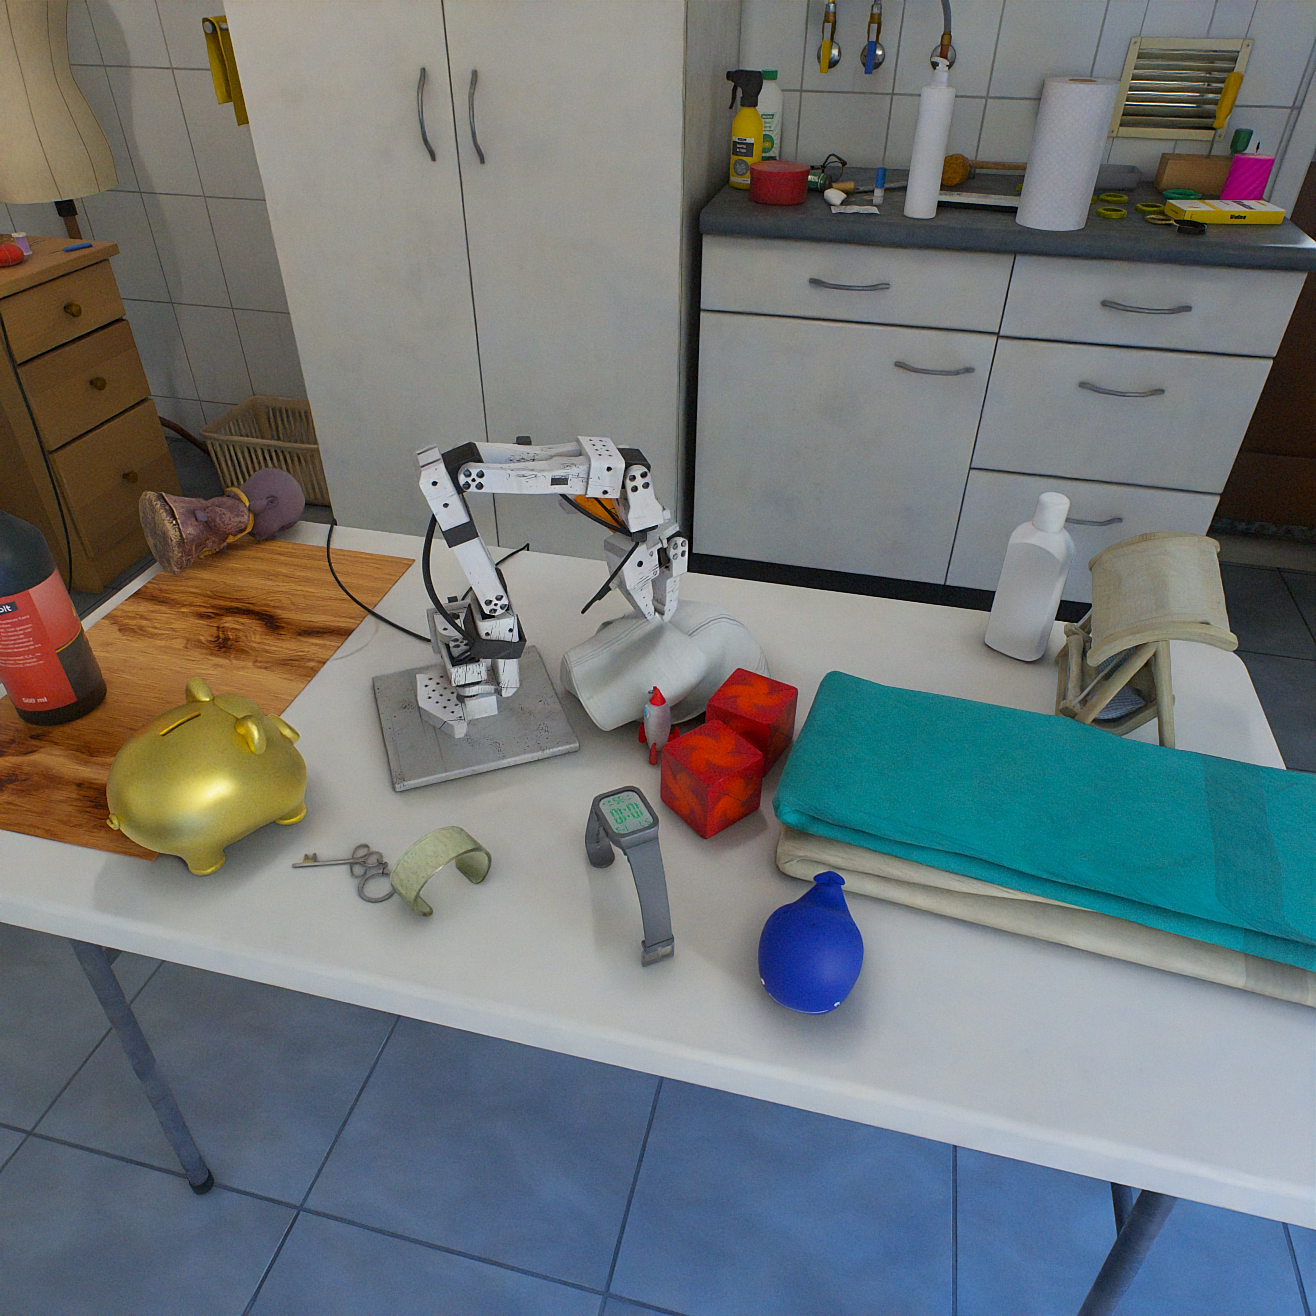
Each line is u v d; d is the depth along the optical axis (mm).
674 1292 1195
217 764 721
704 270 1986
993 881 709
